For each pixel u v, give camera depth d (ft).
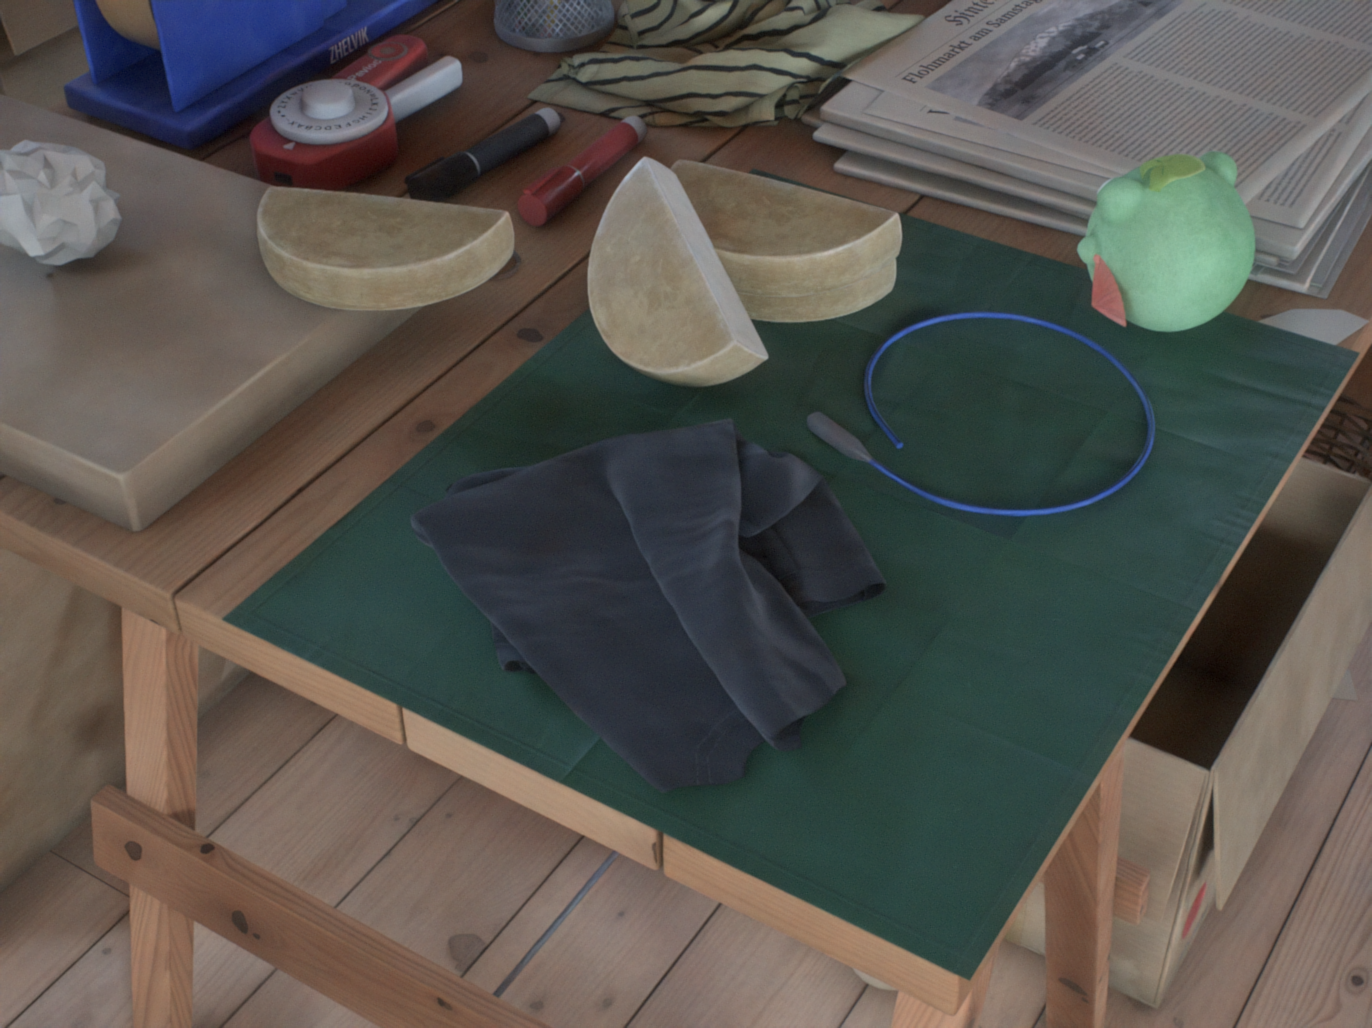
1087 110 3.781
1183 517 2.971
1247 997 5.262
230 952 5.417
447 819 5.784
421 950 5.415
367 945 4.342
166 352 3.151
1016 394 3.220
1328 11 4.102
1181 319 3.243
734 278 3.281
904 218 3.654
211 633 2.864
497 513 2.869
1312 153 3.643
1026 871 2.442
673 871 2.539
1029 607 2.819
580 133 3.928
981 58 3.956
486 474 2.997
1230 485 3.029
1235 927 5.438
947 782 2.559
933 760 2.590
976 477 3.052
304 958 4.463
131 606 2.955
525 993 5.297
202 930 5.477
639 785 2.562
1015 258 3.542
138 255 3.380
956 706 2.667
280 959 4.515
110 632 4.965
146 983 4.958
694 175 3.440
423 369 3.302
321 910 4.420
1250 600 5.930
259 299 3.268
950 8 4.136
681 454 2.961
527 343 3.357
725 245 3.273
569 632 2.730
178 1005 4.972
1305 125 3.724
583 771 2.583
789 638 2.705
